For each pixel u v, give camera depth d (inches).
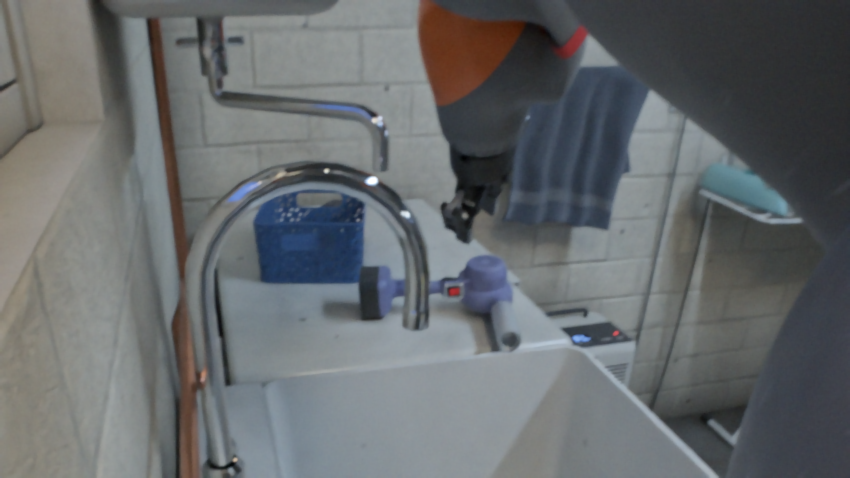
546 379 41.62
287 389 37.26
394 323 43.97
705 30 7.70
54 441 10.59
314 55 59.62
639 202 76.13
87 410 13.38
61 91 19.58
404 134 65.39
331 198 66.74
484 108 26.21
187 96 58.56
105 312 16.89
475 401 40.95
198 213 64.02
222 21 23.83
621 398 36.86
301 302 46.50
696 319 87.28
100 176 18.36
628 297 82.52
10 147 16.68
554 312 76.52
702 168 76.01
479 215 71.83
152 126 40.65
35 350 10.13
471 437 42.10
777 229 83.38
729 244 82.54
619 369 74.21
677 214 78.29
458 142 28.94
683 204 77.81
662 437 33.61
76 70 19.41
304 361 39.56
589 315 78.69
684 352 89.64
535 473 44.89
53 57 19.07
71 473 11.43
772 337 92.79
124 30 28.92
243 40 27.03
